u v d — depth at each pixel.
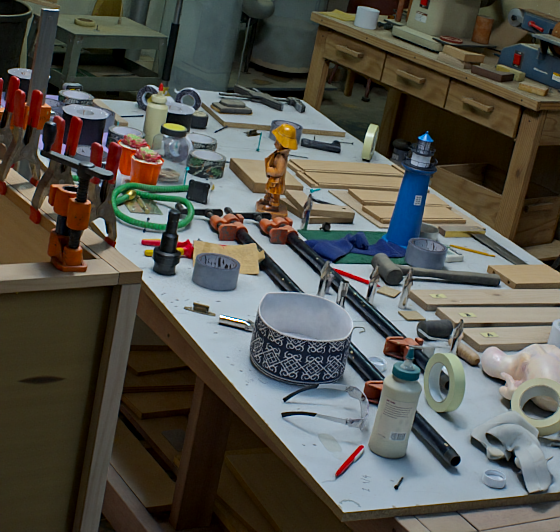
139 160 3.614
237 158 3.990
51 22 2.299
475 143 6.362
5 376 1.856
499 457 2.526
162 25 7.956
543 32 5.700
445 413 2.680
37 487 1.956
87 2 7.562
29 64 6.979
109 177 1.795
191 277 3.103
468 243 3.766
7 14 6.035
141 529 2.990
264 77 8.122
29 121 2.126
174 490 3.157
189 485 3.000
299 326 2.819
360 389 2.709
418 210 3.551
